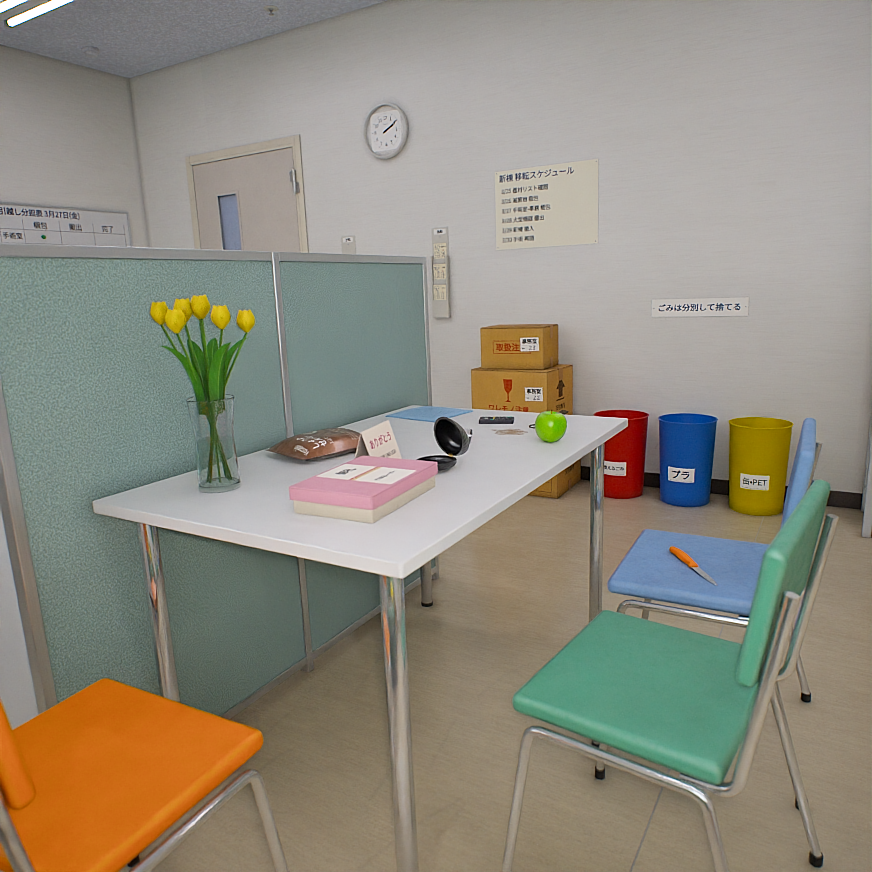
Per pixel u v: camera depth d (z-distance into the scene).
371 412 2.207
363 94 4.139
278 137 4.526
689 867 1.301
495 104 3.739
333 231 4.454
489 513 1.248
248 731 1.069
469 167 3.890
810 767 1.553
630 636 1.310
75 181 4.827
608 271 3.613
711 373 3.456
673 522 3.166
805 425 1.553
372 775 1.587
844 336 3.130
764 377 3.335
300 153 4.451
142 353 1.474
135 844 0.867
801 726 1.696
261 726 1.784
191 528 1.237
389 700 1.144
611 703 1.103
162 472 1.541
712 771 0.953
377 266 2.176
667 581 1.543
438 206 4.037
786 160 3.106
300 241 4.594
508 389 3.621
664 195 3.399
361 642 2.194
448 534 1.123
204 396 1.386
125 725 1.095
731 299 3.338
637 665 1.210
